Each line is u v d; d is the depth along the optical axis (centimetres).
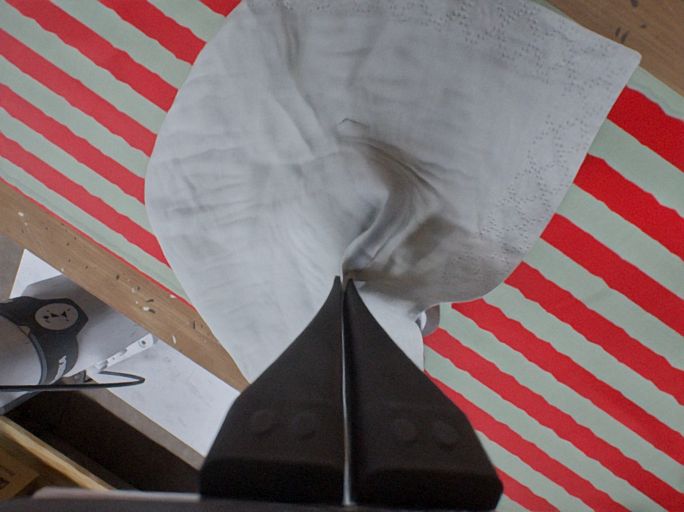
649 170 12.9
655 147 12.6
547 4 12.0
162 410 46.9
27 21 15.6
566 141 12.9
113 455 160.8
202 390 44.5
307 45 13.3
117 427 154.4
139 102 15.7
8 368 25.9
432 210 14.0
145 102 15.7
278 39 13.1
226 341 16.3
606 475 17.1
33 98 16.7
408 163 13.6
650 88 12.1
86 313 33.3
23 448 123.3
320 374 5.9
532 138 13.2
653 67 12.0
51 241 19.2
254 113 14.2
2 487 116.9
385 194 10.5
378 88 13.6
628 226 13.6
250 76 13.4
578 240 14.1
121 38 15.0
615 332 14.9
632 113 12.4
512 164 13.5
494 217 14.0
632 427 16.1
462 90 13.1
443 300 10.6
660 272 13.9
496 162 13.7
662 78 12.0
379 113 13.9
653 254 13.7
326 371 6.0
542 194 13.3
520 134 13.2
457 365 16.8
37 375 28.6
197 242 14.8
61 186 17.9
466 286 12.4
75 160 17.3
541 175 13.3
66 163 17.4
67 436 162.9
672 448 16.0
